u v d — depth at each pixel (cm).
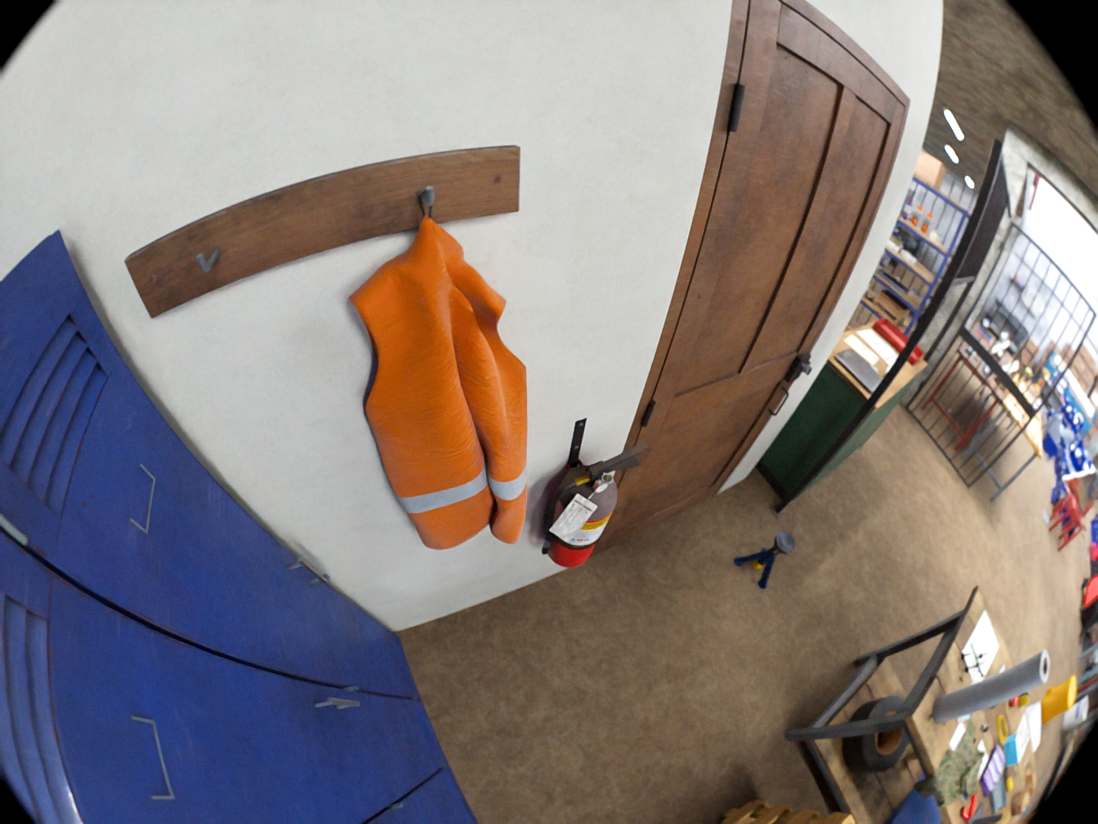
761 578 171.4
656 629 159.0
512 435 67.4
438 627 157.6
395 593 122.1
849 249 88.4
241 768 24.0
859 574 168.8
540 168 44.8
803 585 168.5
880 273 234.3
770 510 199.7
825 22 30.8
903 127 55.4
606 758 120.9
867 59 37.4
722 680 140.8
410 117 33.8
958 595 145.0
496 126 38.4
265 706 36.9
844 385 147.1
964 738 38.6
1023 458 226.5
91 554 18.6
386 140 34.7
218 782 19.1
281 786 28.2
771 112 48.0
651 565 180.1
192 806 13.2
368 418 58.6
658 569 178.6
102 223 21.7
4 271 12.5
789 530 190.8
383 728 75.3
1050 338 309.9
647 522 180.9
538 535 132.7
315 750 41.9
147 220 25.7
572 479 97.4
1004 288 421.8
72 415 20.3
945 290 80.7
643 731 128.2
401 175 37.1
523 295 59.5
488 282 55.2
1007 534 166.1
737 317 90.7
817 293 100.5
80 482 19.6
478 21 27.2
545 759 121.0
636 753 121.7
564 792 110.9
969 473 214.5
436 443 59.8
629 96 40.1
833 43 34.8
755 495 206.4
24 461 12.2
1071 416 222.6
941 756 39.2
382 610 129.6
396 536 95.2
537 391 77.7
